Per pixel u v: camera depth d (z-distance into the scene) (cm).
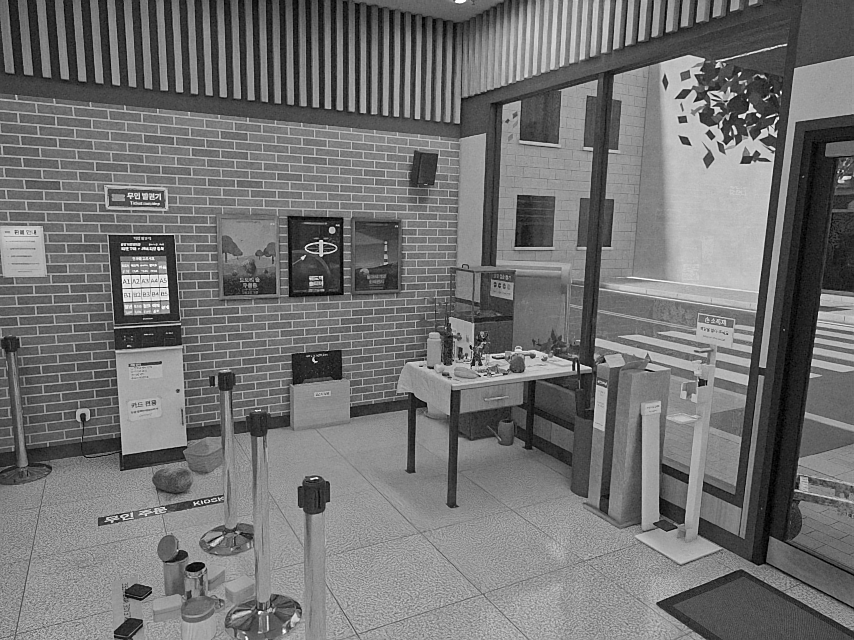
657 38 335.8
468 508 356.8
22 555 297.6
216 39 419.9
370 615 258.1
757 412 297.6
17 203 381.3
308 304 482.2
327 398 488.8
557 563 300.9
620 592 278.2
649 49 341.0
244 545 305.9
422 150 507.5
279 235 462.4
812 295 274.7
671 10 322.0
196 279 439.1
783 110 277.1
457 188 529.2
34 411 404.2
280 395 483.4
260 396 475.7
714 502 322.3
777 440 292.2
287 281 471.1
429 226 522.2
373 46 469.2
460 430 474.2
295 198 463.6
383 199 498.0
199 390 452.8
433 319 539.2
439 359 387.2
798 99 271.1
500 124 487.2
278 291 467.1
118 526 327.4
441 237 529.6
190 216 430.4
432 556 304.7
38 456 409.5
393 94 484.9
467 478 398.6
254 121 440.5
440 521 340.5
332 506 355.6
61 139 386.8
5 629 244.5
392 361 526.4
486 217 495.2
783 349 284.2
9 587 272.0
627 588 281.3
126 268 386.0
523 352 428.4
